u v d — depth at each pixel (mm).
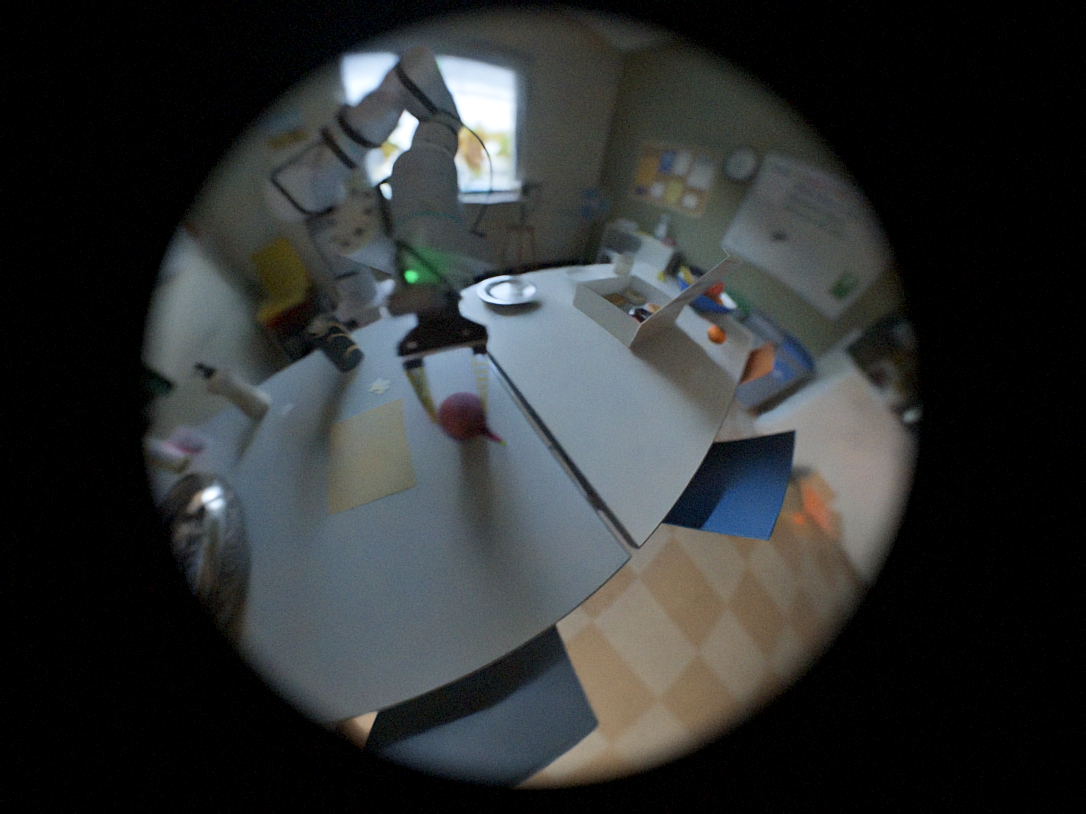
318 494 197
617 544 205
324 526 174
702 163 823
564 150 1262
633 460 275
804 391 797
